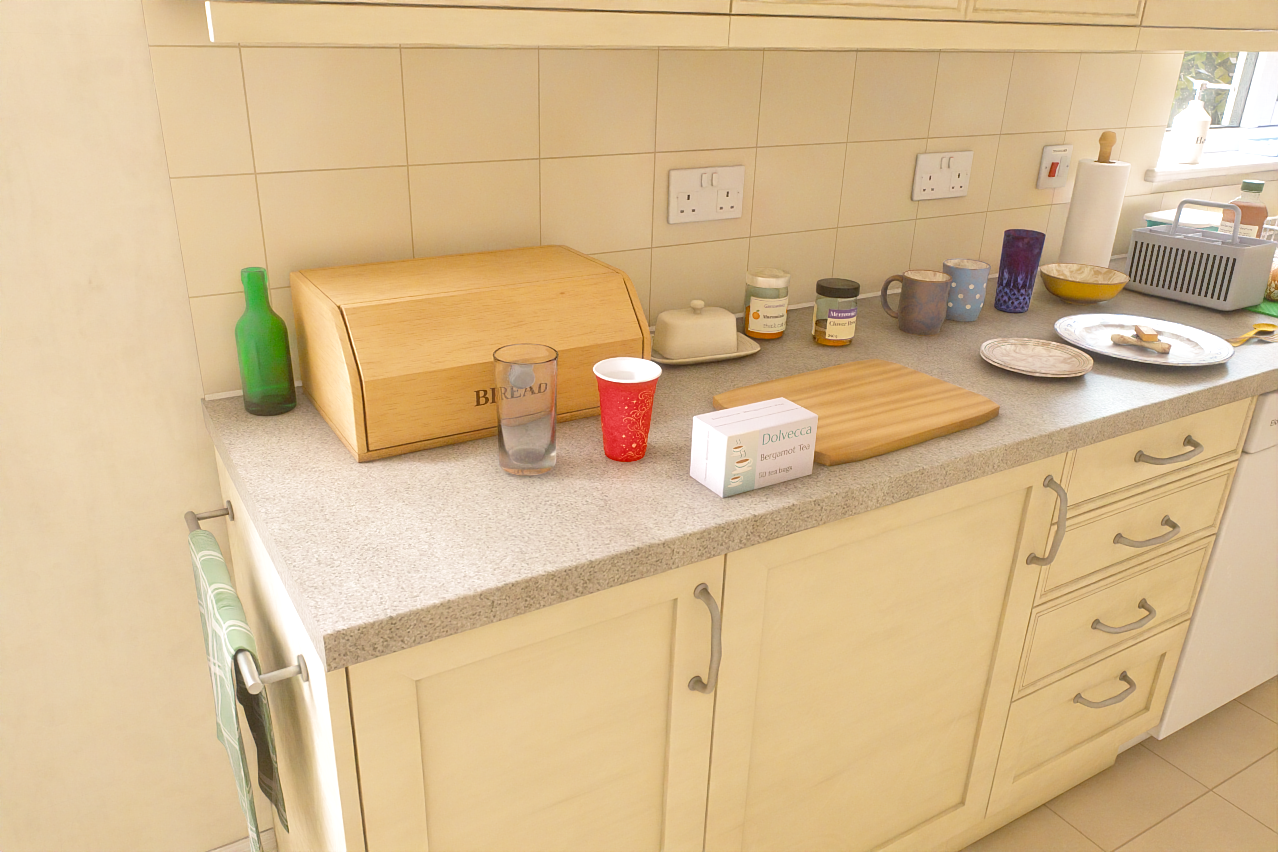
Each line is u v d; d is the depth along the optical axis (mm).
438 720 981
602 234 1528
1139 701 1835
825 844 1443
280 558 950
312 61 1224
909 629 1355
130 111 1149
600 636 1055
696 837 1260
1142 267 1930
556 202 1467
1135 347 1604
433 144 1340
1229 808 1909
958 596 1389
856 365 1453
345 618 848
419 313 1156
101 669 1371
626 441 1142
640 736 1146
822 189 1725
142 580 1356
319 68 1231
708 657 1146
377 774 956
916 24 1301
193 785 1512
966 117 1844
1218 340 1606
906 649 1369
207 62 1165
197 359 1289
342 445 1180
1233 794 1944
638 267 1584
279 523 999
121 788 1452
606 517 1029
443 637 890
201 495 1356
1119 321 1707
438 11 979
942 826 1593
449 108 1334
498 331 1192
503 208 1427
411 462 1141
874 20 1263
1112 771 1995
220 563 1143
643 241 1571
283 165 1250
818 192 1723
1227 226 1969
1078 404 1373
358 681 905
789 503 1070
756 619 1167
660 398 1351
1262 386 1537
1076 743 1759
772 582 1170
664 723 1160
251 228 1257
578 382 1252
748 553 1118
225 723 1136
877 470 1154
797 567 1184
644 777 1176
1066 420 1316
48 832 1417
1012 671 1530
